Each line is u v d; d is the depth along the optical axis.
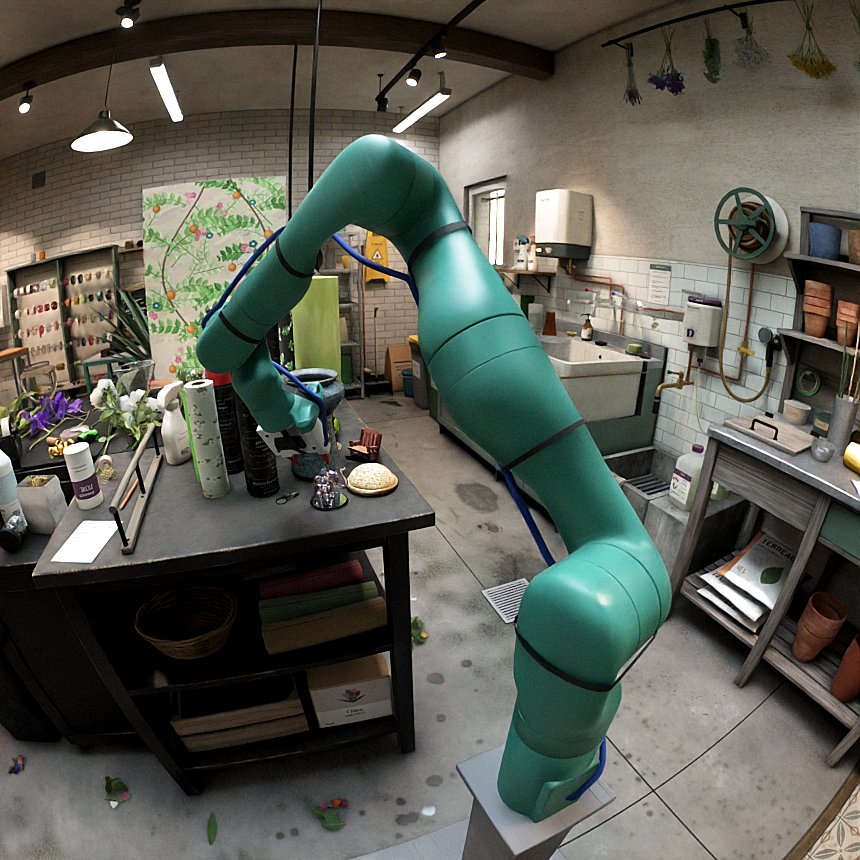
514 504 2.666
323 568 1.170
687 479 1.710
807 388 1.511
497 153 3.365
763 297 1.629
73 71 1.441
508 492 2.804
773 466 1.202
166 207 1.573
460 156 3.940
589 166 2.468
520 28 2.106
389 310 4.819
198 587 1.028
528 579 2.022
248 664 0.911
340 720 1.124
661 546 1.791
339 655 0.963
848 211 1.125
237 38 1.764
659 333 2.263
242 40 1.803
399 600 0.958
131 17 1.206
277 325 1.191
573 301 2.435
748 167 1.505
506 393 0.321
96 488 0.828
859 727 0.796
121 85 2.167
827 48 0.830
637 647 0.280
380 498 0.917
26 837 0.558
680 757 1.099
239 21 1.682
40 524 0.837
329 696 1.074
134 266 3.612
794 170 1.294
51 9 0.844
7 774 0.736
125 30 1.406
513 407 0.323
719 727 1.173
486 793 0.416
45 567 0.615
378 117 3.975
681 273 2.039
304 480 0.984
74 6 0.943
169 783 0.974
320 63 2.641
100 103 2.333
